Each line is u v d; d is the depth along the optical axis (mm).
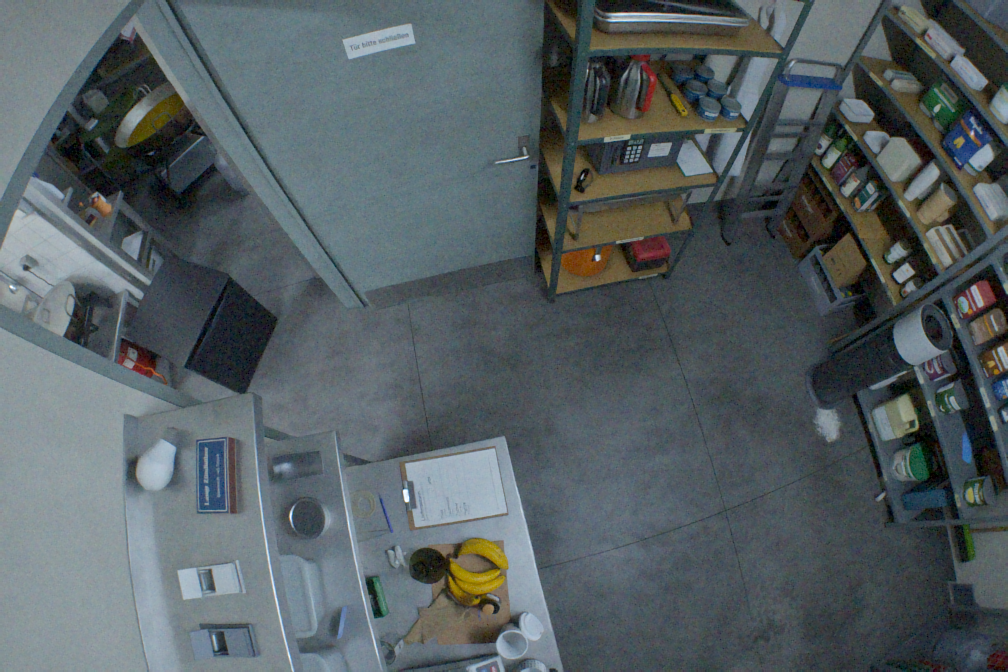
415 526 1272
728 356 2366
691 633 1814
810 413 2226
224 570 455
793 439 2174
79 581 332
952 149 1200
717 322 2444
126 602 398
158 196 2957
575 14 1085
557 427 2236
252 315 2204
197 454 509
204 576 450
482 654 1124
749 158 2301
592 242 2012
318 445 851
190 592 421
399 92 1205
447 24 1021
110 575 390
